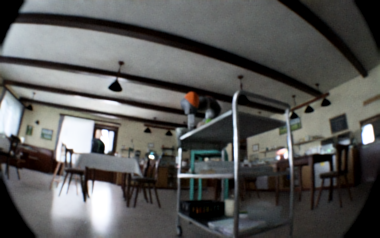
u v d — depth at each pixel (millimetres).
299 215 1668
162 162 7545
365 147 2959
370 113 2953
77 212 1548
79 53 3241
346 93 3709
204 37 2935
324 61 3151
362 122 3265
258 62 3505
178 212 1360
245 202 3283
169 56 3467
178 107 5995
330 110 4174
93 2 2114
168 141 8003
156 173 2844
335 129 3929
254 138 7149
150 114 6731
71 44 2946
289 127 1062
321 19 2159
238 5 2239
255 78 4103
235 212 754
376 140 2651
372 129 5292
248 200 3547
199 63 3668
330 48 2738
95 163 2353
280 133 5888
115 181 6590
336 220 1113
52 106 5810
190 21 2599
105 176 6740
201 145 1693
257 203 3027
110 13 2368
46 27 2386
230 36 2871
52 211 1296
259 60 3438
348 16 1899
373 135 5195
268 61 3438
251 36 2821
